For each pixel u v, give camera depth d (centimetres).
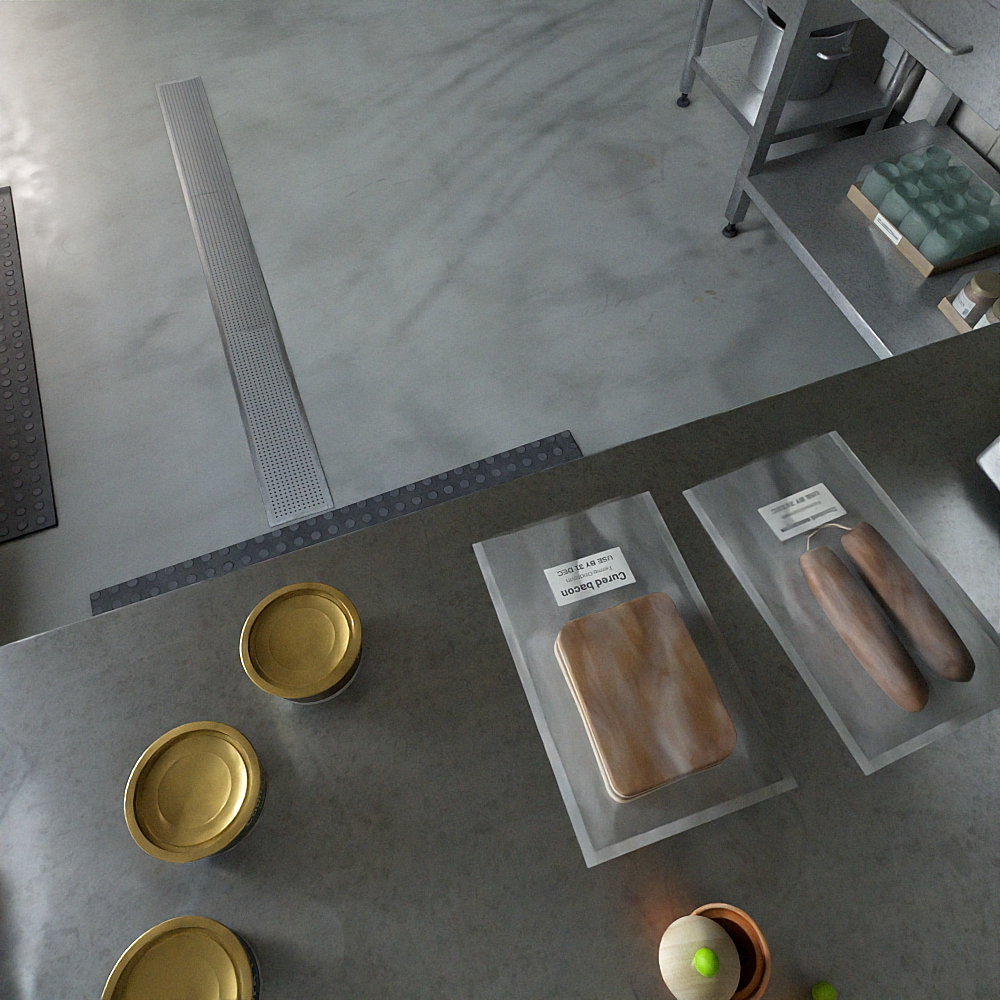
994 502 67.9
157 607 62.7
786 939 51.1
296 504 165.6
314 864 53.2
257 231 208.4
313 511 164.7
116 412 177.9
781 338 190.0
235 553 159.3
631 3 265.9
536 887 52.5
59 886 52.5
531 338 189.7
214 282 198.5
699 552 65.3
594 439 174.6
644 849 53.8
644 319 193.0
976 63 121.8
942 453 70.5
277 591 58.6
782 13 178.9
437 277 200.0
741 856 53.6
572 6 264.9
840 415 72.6
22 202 213.7
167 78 243.0
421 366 185.1
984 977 50.1
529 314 193.7
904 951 50.8
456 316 193.2
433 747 57.2
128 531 162.4
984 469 66.6
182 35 255.0
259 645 56.7
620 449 70.6
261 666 55.9
